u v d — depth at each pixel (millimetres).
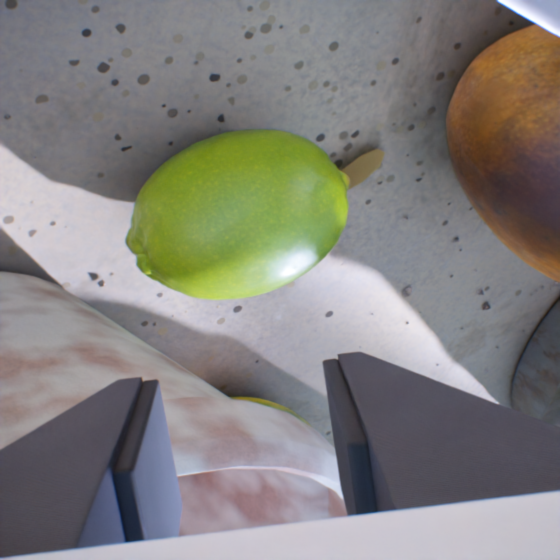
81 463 99
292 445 257
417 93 389
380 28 360
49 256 350
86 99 320
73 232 349
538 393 541
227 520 343
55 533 82
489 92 350
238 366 437
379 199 415
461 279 478
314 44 350
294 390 467
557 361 525
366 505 102
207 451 238
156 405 124
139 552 50
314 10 341
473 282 484
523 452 89
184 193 314
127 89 325
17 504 90
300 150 324
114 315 382
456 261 467
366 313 458
